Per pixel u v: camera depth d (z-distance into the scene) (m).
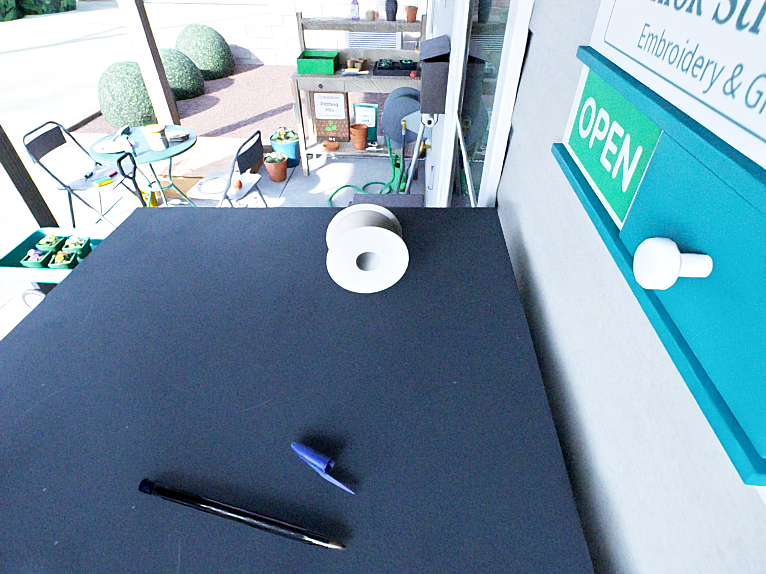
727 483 0.181
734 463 0.153
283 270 0.462
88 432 0.317
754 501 0.168
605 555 0.279
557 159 0.352
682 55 0.207
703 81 0.192
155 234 0.527
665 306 0.203
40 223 2.625
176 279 0.456
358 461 0.293
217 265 0.473
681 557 0.215
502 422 0.312
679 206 0.196
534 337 0.472
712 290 0.173
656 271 0.171
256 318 0.405
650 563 0.236
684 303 0.189
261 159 4.093
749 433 0.152
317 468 0.286
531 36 0.558
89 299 0.435
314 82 3.416
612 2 0.286
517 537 0.253
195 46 5.833
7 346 0.388
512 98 0.585
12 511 0.275
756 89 0.162
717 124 0.182
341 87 3.427
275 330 0.392
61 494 0.283
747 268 0.156
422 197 2.499
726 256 0.166
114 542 0.259
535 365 0.351
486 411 0.319
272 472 0.289
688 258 0.174
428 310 0.406
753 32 0.165
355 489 0.278
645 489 0.247
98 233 2.604
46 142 2.772
